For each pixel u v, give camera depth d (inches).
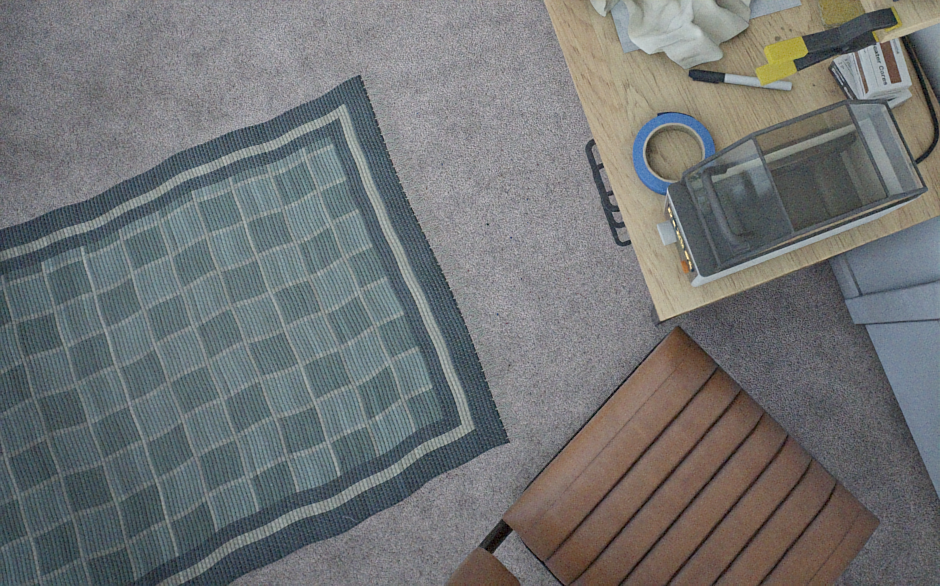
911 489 62.09
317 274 65.40
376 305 64.84
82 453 61.37
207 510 60.49
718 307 65.51
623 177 36.06
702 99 37.15
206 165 67.57
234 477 61.15
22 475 60.86
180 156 67.79
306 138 68.46
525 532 44.32
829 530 43.83
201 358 63.44
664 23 37.47
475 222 66.95
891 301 54.00
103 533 59.91
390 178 67.69
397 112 69.37
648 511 43.96
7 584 58.85
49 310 64.16
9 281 64.70
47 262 65.18
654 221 35.56
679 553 43.42
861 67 35.04
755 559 43.39
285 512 60.58
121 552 59.59
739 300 65.70
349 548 60.10
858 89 35.99
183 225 66.23
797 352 64.68
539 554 44.26
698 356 46.91
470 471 61.74
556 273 65.96
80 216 66.24
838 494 45.00
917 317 50.11
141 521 60.19
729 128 36.80
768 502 44.17
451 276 65.70
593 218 67.26
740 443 45.05
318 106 69.25
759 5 38.44
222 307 64.53
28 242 65.58
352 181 67.55
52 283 64.74
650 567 43.21
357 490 61.10
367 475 61.40
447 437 62.27
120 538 59.84
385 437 62.17
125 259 65.38
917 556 60.82
